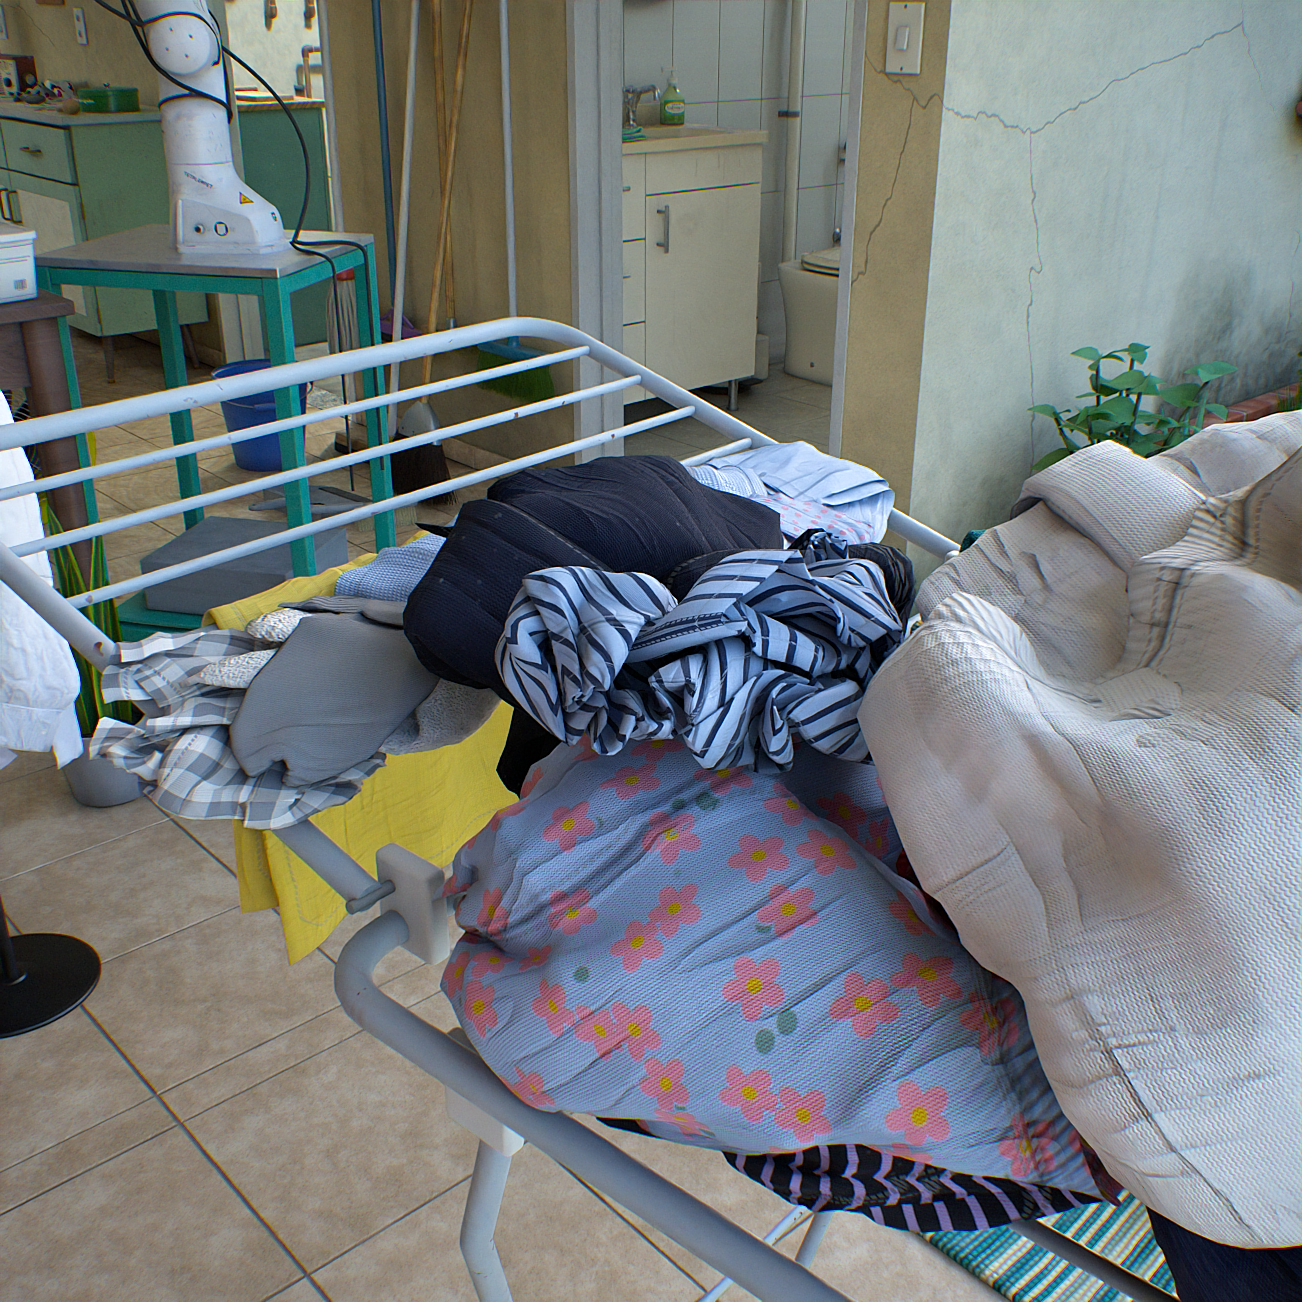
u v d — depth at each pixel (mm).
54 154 4616
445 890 543
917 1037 408
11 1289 1491
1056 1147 403
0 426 807
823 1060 414
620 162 3445
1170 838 337
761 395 4761
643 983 439
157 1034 1854
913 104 2631
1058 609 454
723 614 459
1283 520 424
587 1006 449
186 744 596
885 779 420
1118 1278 432
